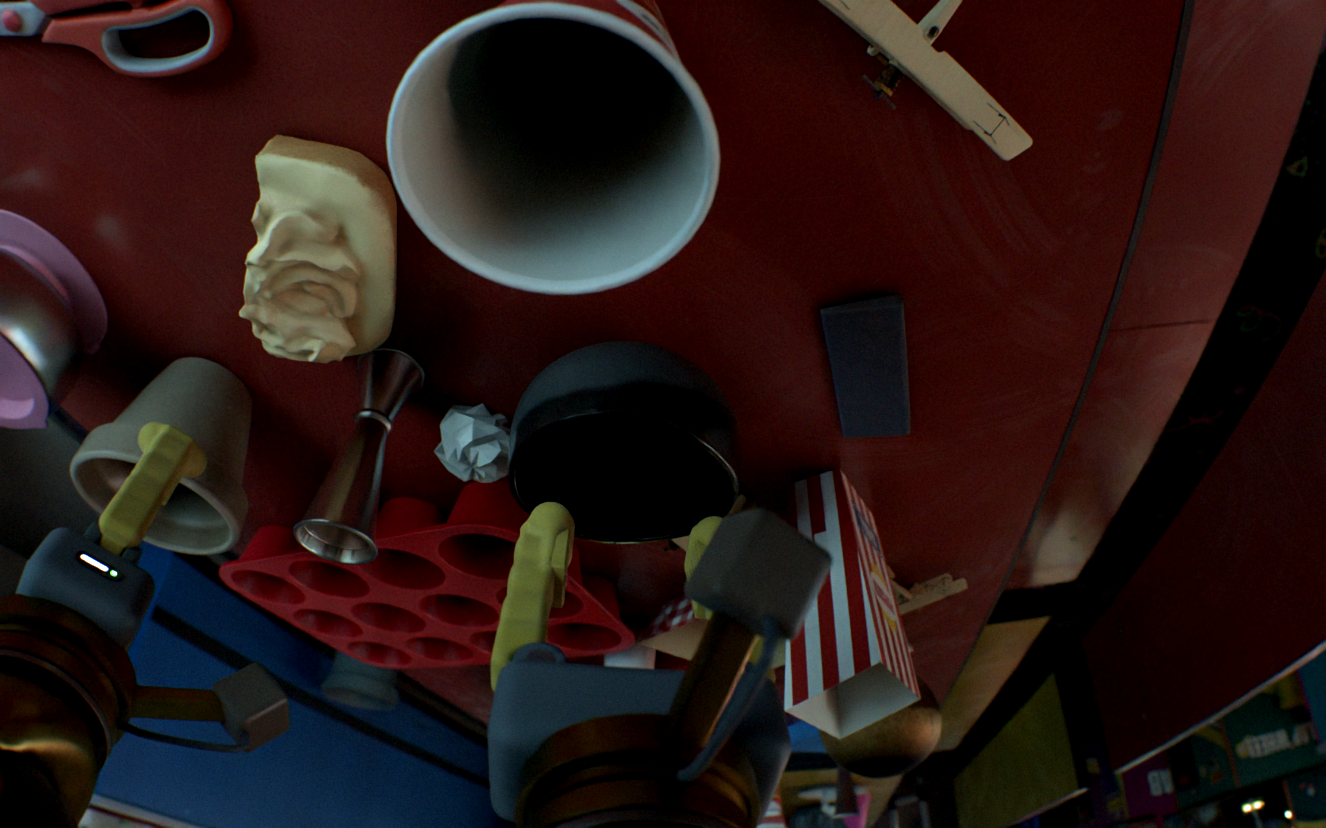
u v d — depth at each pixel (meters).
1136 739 0.950
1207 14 0.423
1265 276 1.152
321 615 0.632
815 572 0.153
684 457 0.412
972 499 0.502
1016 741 1.654
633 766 0.160
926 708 0.676
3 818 0.113
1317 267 1.111
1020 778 1.612
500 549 0.517
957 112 0.235
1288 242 1.074
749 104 0.264
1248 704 2.291
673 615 0.620
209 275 0.333
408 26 0.234
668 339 0.376
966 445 0.448
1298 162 0.928
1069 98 0.248
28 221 0.288
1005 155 0.247
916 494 0.497
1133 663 0.971
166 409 0.341
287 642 2.586
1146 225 0.609
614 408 0.309
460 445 0.402
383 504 0.521
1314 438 0.519
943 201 0.297
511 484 0.350
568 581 0.503
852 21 0.210
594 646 0.624
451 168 0.201
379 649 0.694
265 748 2.329
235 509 0.357
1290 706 2.170
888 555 0.574
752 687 0.142
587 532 0.397
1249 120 0.493
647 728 0.167
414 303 0.354
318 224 0.268
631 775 0.158
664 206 0.207
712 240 0.322
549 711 0.181
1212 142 0.520
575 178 0.235
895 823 5.752
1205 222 0.595
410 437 0.450
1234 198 0.565
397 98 0.156
